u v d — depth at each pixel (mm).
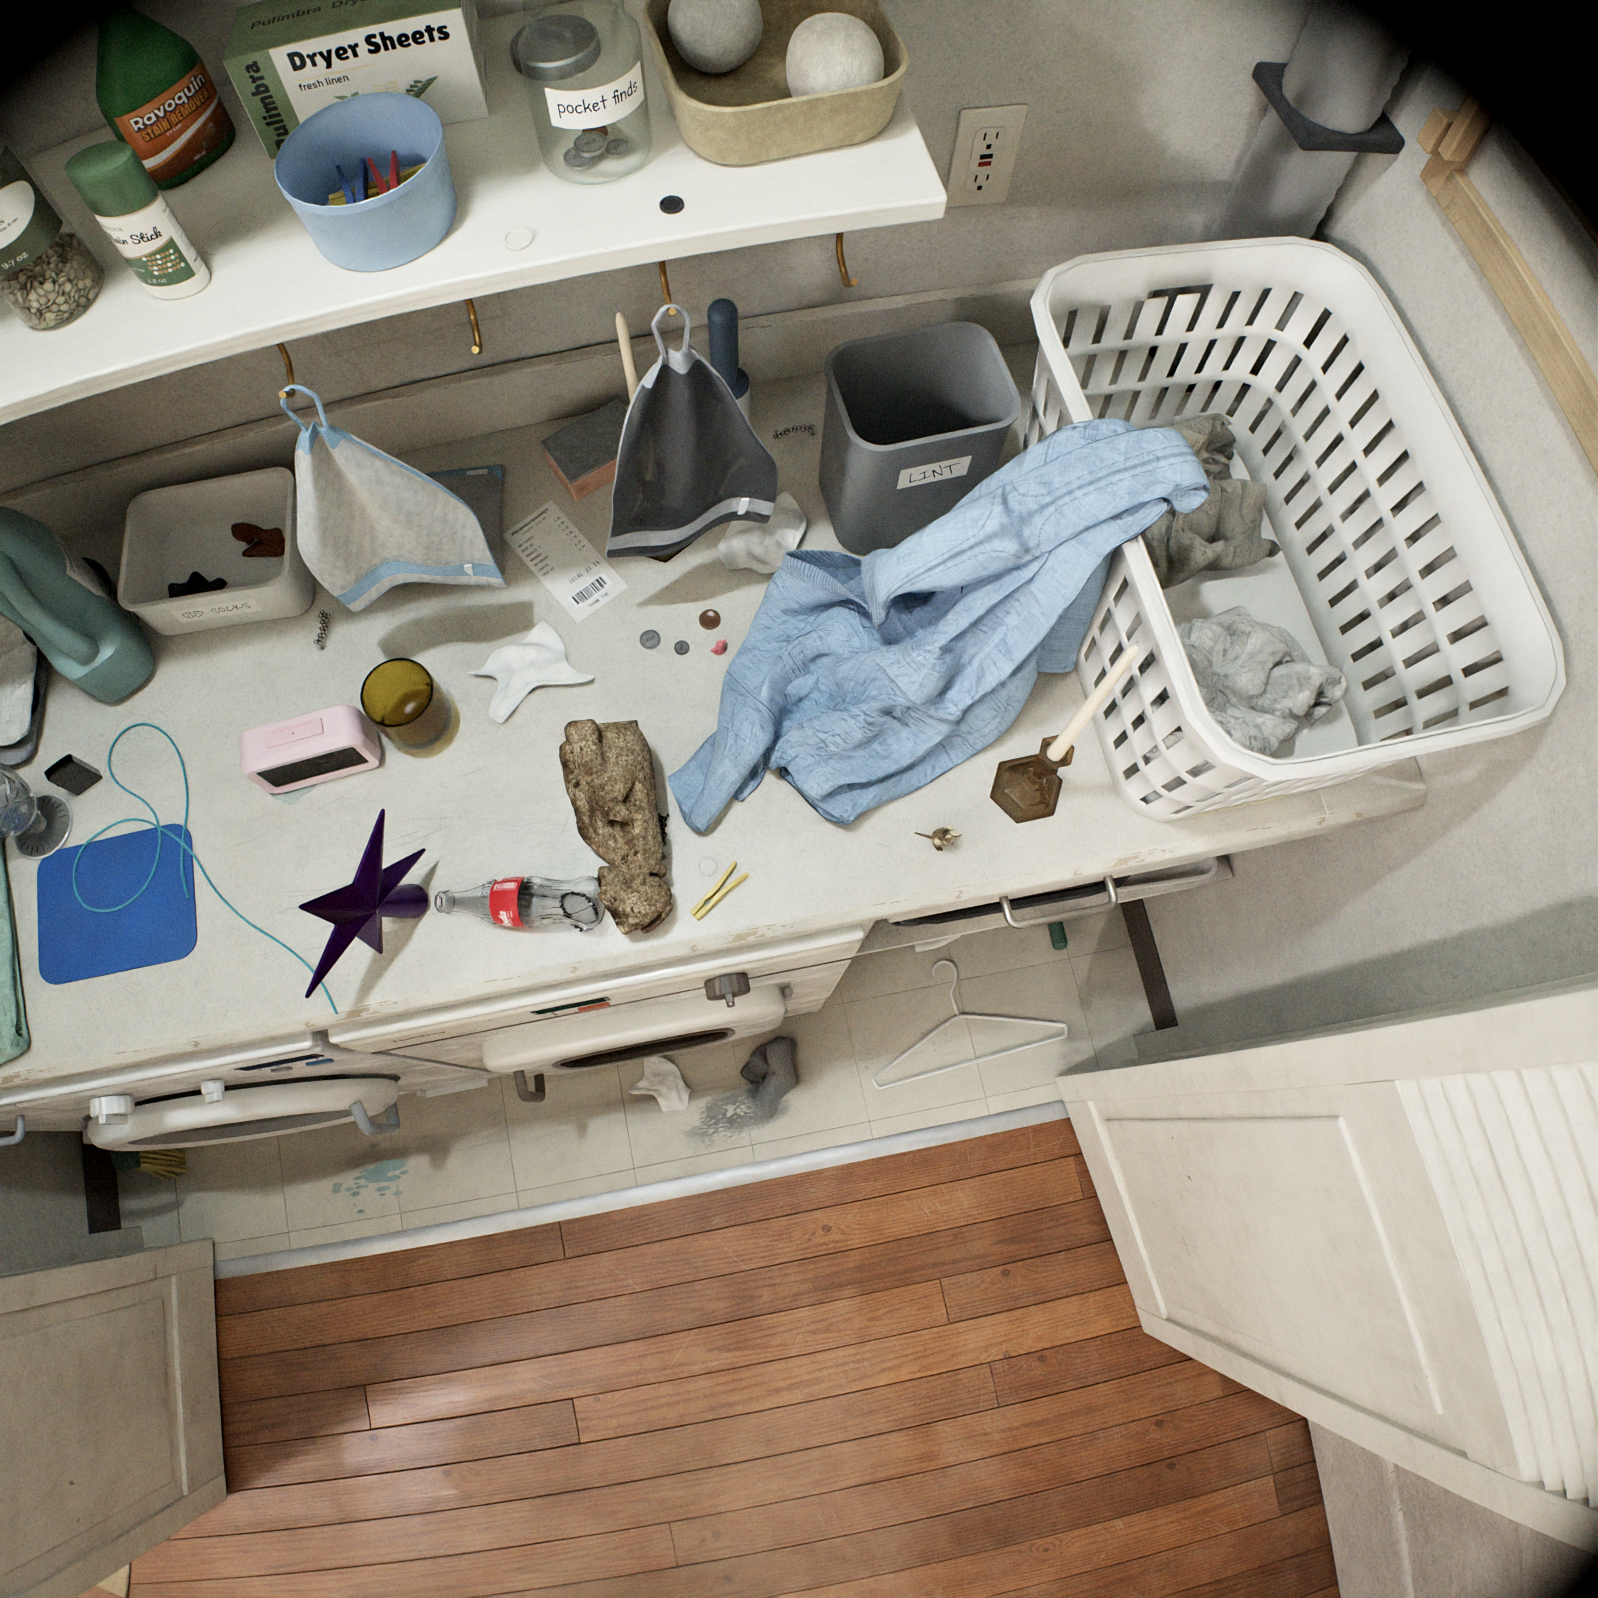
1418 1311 868
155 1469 1469
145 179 519
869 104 581
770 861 988
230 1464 1681
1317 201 845
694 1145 1795
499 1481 1668
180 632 1062
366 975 972
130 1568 1633
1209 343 1050
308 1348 1729
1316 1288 1048
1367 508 916
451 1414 1697
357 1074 1420
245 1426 1697
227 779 1027
